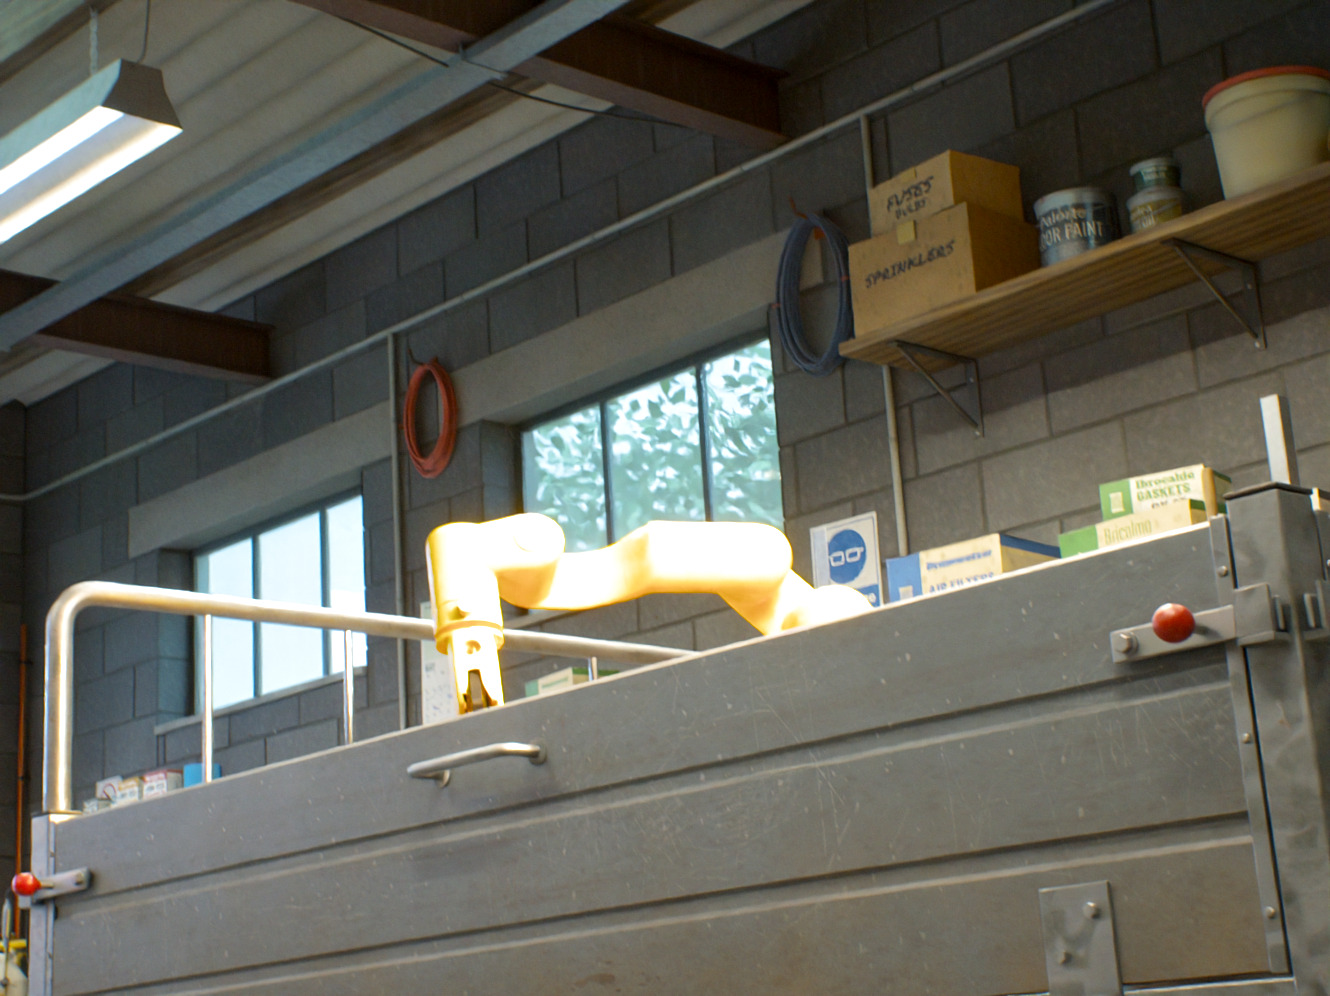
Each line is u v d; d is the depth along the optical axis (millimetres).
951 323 5337
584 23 5363
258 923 2424
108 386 8729
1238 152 4801
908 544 5680
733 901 1929
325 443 7617
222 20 6116
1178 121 5269
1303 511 1612
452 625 2615
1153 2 5379
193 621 8284
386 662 7194
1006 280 5346
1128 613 1673
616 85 5800
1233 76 5179
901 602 1837
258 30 6205
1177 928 1607
